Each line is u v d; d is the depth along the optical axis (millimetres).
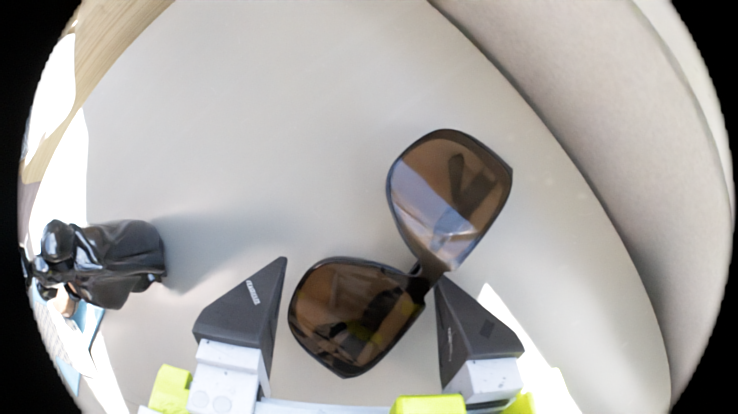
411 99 186
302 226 183
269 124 187
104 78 197
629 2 102
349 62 188
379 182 183
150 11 265
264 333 104
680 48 79
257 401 95
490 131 183
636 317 171
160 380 89
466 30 267
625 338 171
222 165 187
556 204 179
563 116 235
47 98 290
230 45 192
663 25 82
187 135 189
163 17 198
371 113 186
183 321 181
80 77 243
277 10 193
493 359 109
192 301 182
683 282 181
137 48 197
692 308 173
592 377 170
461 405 87
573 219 178
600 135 207
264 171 186
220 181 186
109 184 190
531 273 177
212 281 182
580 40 162
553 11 163
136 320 182
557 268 176
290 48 190
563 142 260
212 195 186
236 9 195
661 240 196
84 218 189
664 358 166
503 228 179
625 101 161
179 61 193
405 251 180
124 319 183
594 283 175
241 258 183
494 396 101
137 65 195
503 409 108
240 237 184
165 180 188
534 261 177
